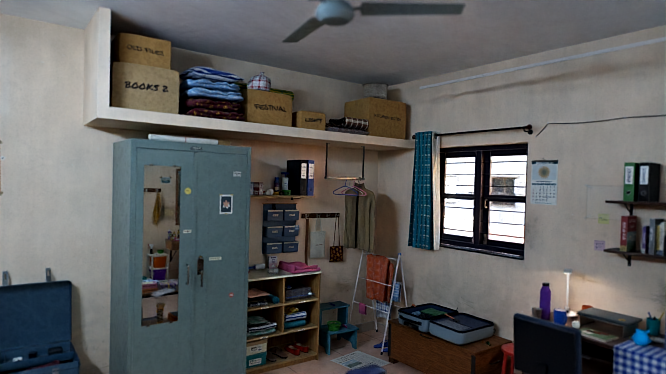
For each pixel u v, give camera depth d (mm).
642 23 3043
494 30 3256
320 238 4795
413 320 4109
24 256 3305
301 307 4605
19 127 3263
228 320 3610
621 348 2743
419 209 4585
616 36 3297
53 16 3215
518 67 3897
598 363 3340
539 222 3747
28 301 3292
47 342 3341
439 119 4599
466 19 3057
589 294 3427
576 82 3520
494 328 4034
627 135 3233
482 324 3993
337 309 5035
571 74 3551
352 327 4716
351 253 5129
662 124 3065
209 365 3527
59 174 3419
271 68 4453
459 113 4402
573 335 2563
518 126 3906
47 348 3264
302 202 4717
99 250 3598
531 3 2764
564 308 3576
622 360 2732
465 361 3681
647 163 2963
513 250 4039
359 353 4589
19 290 3266
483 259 4170
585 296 3450
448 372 3816
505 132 4004
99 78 3019
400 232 5022
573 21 3041
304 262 4755
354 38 3521
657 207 3083
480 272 4194
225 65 4171
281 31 3404
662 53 3069
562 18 2993
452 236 4647
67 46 3424
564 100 3593
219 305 3561
